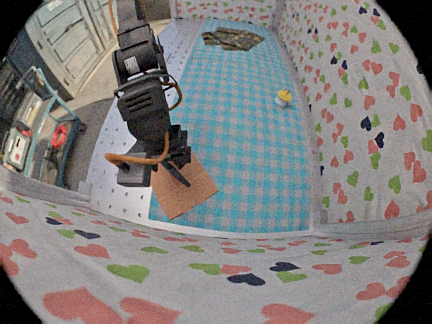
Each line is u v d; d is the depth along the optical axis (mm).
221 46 619
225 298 81
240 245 284
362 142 243
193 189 398
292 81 560
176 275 115
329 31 261
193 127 463
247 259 187
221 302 74
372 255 82
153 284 87
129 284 76
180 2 625
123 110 152
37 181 172
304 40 449
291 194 409
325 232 307
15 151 394
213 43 616
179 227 378
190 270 133
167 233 329
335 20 198
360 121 245
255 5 601
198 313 59
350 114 283
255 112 490
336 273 86
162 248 199
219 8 677
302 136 470
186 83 525
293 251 214
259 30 732
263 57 605
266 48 641
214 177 420
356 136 265
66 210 217
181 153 283
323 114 421
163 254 172
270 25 746
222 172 425
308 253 186
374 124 193
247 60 587
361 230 185
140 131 183
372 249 100
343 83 289
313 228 376
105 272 79
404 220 67
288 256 187
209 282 109
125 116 157
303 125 485
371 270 52
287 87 542
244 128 467
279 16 620
